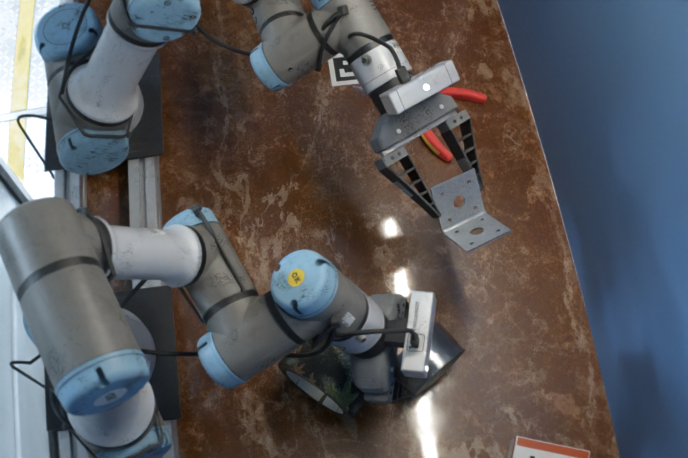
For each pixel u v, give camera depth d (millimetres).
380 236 1106
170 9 746
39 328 569
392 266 1088
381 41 842
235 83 1207
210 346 753
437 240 1104
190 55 1229
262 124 1178
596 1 885
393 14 1263
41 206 603
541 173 1147
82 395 547
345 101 1194
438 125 936
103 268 649
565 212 1100
